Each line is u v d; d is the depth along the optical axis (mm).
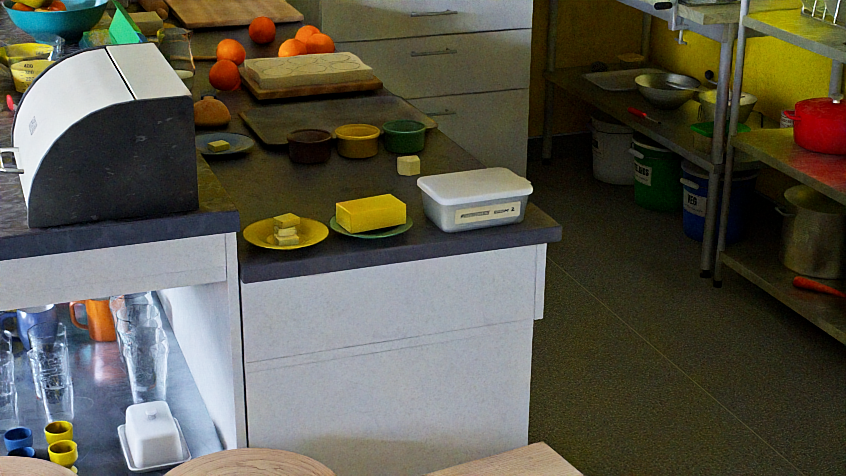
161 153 1982
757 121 4597
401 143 2613
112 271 2020
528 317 2326
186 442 2350
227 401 2239
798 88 4485
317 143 2542
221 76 3001
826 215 3892
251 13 3716
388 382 2272
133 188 1987
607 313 4039
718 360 3746
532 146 5410
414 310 2239
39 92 2181
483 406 2361
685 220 4634
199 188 2127
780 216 4669
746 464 3221
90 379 2570
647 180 4847
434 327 2265
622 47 5399
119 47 2256
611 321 3986
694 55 5092
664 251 4513
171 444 2261
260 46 3470
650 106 4763
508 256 2266
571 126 5448
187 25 3599
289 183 2452
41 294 2003
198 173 2197
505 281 2282
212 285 2238
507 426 2396
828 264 3944
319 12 4341
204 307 2349
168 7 3842
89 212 1976
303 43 3361
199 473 2025
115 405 2474
